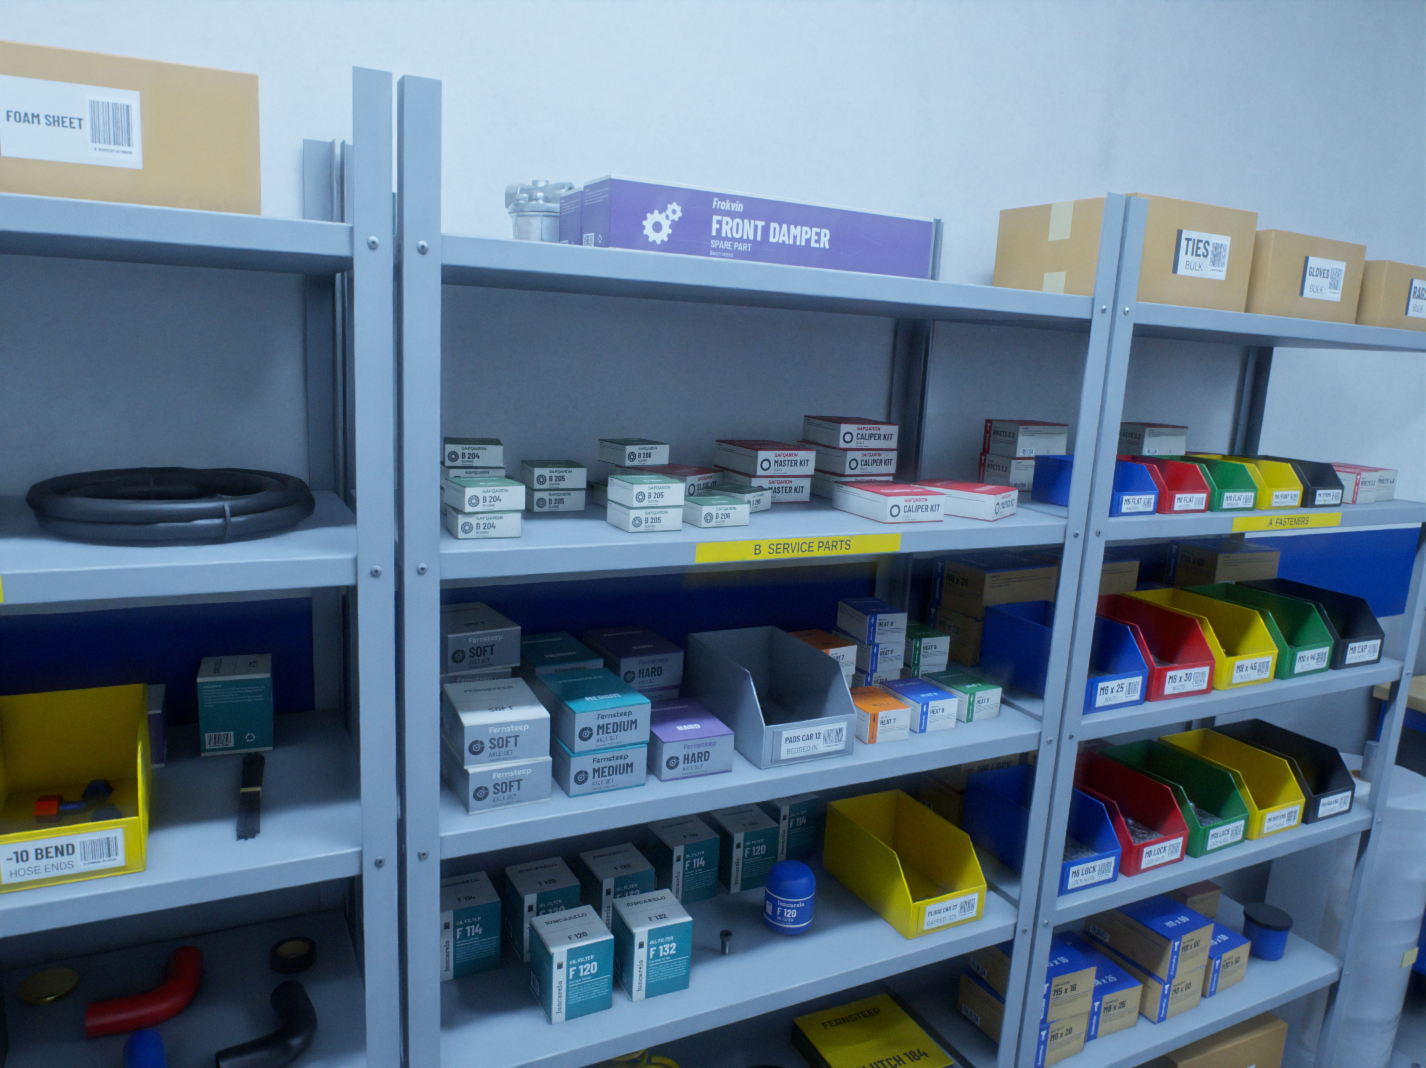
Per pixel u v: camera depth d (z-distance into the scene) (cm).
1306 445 241.4
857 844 162.0
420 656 105.2
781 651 154.5
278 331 133.9
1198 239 153.3
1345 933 211.9
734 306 164.1
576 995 129.2
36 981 128.8
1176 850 178.0
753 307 165.7
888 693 153.7
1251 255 159.0
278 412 135.8
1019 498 168.2
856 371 177.5
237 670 128.0
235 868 101.4
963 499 144.4
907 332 179.1
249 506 103.3
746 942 148.7
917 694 150.6
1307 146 220.8
